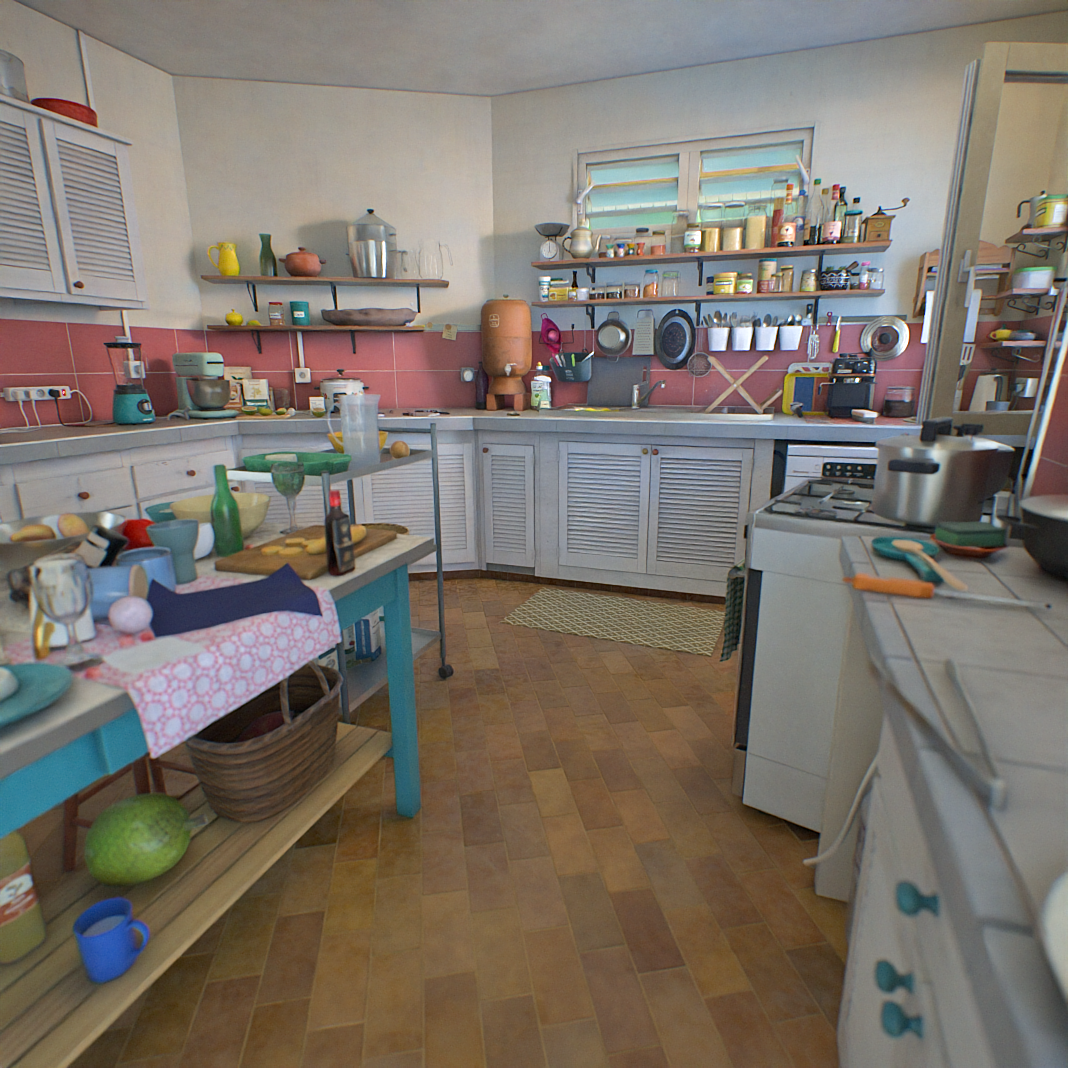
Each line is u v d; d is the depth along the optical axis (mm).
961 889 459
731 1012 1255
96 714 848
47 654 986
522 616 3222
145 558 1269
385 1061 1169
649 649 2855
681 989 1302
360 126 3680
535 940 1414
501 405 4036
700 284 3617
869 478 2897
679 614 3241
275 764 1428
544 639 2963
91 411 3167
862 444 3018
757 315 3564
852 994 1008
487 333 3768
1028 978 380
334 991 1300
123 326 3314
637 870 1608
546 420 3380
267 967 1352
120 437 2724
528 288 3951
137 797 1279
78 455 2647
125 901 1116
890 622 903
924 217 3210
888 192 3235
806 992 1294
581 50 3206
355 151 3706
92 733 907
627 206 5219
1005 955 395
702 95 3404
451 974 1336
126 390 3009
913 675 749
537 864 1629
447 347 4048
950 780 560
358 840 1713
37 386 2954
